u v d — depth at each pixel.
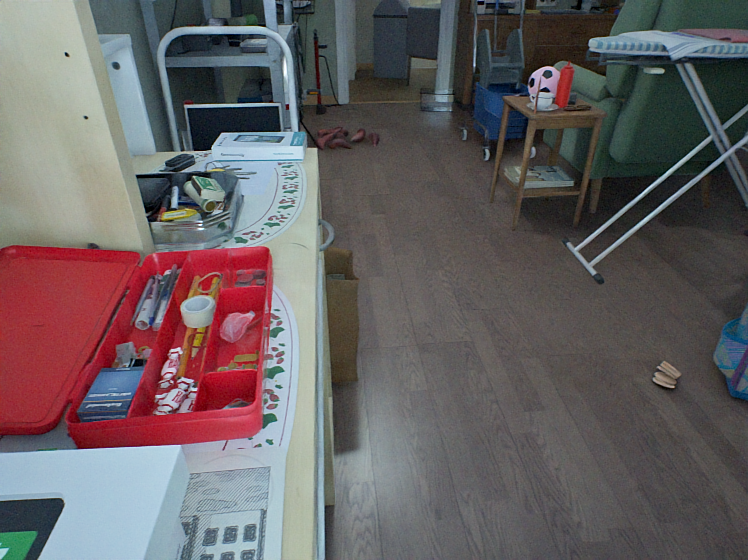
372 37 5.754
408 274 2.065
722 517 1.166
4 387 0.421
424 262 2.147
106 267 0.591
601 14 3.932
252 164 0.980
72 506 0.267
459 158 3.276
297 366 0.496
